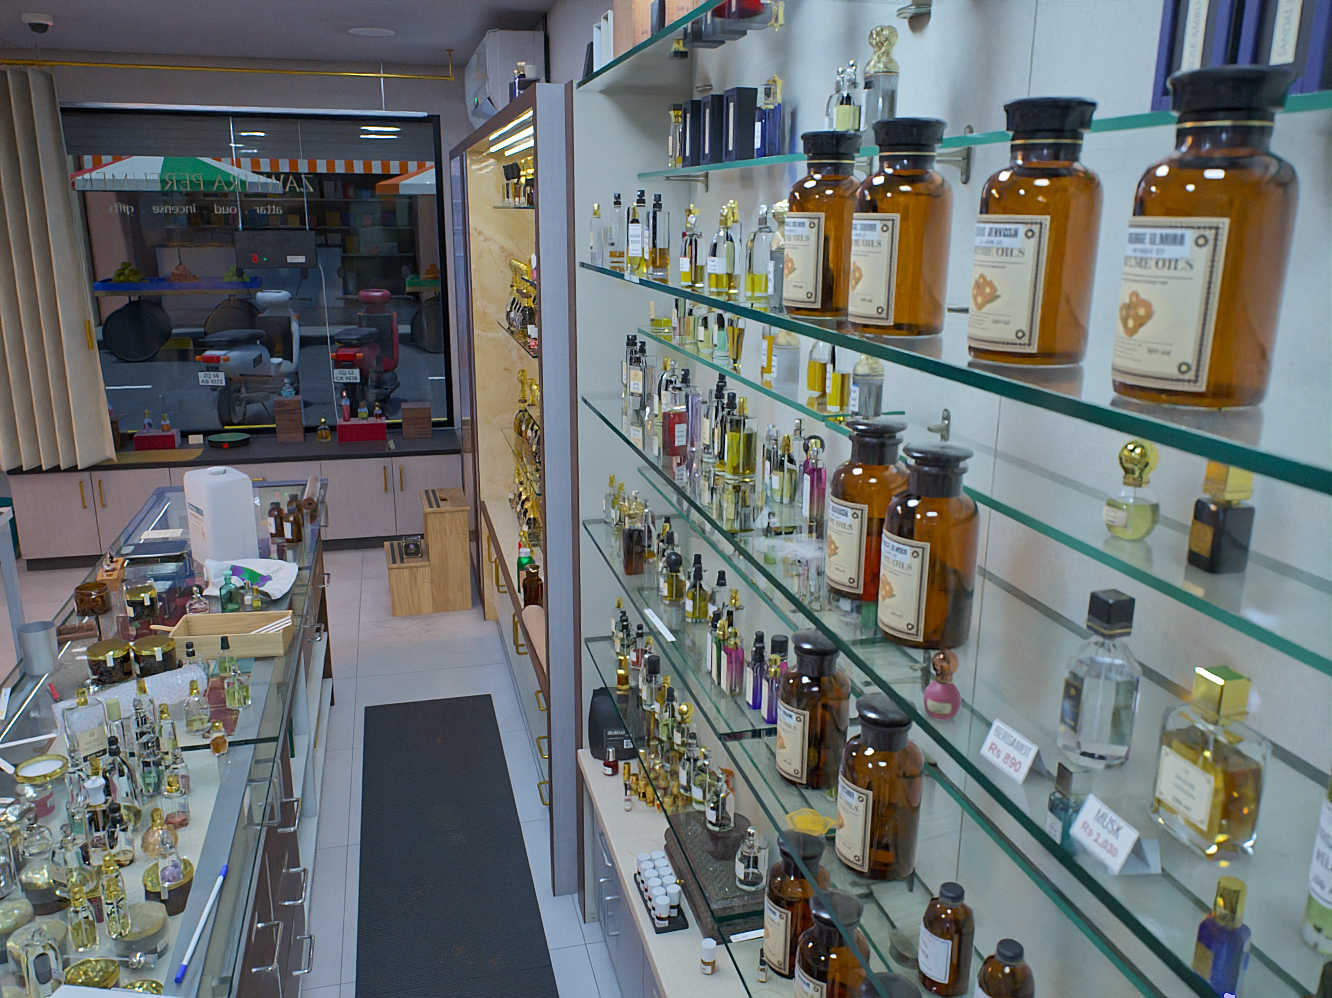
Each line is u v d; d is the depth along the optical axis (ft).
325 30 15.273
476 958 8.735
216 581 8.773
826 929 4.222
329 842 10.332
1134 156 3.199
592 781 8.243
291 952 7.556
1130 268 2.131
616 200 7.462
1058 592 3.701
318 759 11.139
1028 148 2.563
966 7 4.049
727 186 6.960
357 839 10.385
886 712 3.719
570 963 8.705
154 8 13.674
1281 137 2.675
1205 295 2.015
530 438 13.097
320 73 16.616
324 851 10.187
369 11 13.755
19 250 16.051
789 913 4.657
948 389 4.350
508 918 9.230
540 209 7.976
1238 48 2.395
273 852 6.945
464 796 11.134
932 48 4.313
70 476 17.473
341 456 18.441
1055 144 2.536
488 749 12.104
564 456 8.516
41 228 16.171
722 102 6.078
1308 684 2.694
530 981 8.480
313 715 10.778
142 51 17.528
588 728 8.548
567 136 7.661
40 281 16.138
